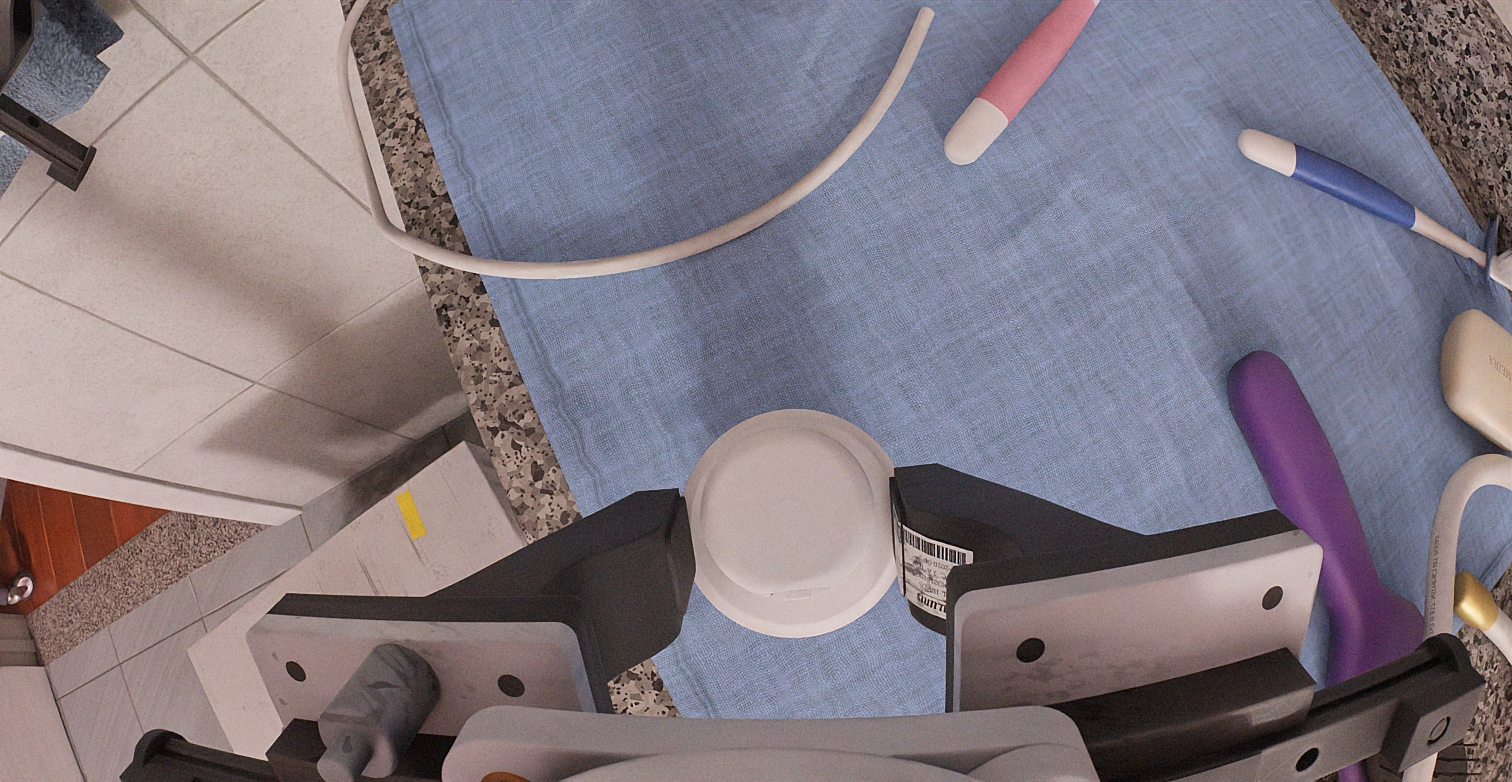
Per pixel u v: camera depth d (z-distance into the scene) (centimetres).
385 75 30.3
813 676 23.2
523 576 11.5
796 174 26.9
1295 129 25.4
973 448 24.3
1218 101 26.0
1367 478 22.2
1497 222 22.3
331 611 8.4
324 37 44.4
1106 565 7.5
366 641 7.8
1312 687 6.3
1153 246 25.1
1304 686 6.3
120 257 49.0
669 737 5.9
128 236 47.8
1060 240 25.5
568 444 25.7
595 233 27.2
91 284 48.9
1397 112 25.1
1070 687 7.3
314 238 62.7
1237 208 25.0
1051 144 26.3
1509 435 19.7
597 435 25.6
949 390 24.8
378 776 6.7
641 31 29.0
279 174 53.3
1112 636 7.1
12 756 90.6
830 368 25.3
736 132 27.5
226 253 57.2
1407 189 24.3
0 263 39.6
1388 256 23.8
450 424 116.4
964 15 27.8
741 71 28.1
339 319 76.1
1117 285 24.9
